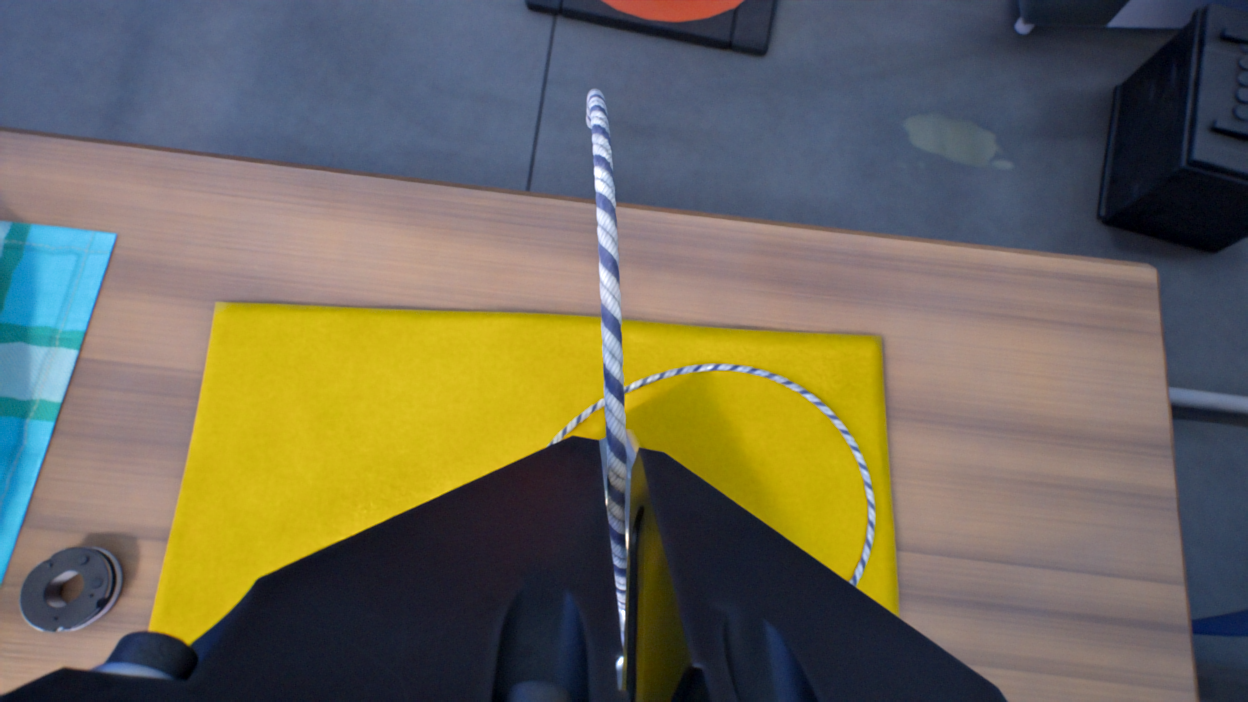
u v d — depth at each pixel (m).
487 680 0.059
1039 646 0.320
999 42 1.150
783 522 0.325
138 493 0.318
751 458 0.332
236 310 0.338
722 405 0.338
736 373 0.342
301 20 1.098
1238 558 0.960
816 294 0.357
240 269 0.346
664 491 0.101
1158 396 0.352
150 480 0.320
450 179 1.043
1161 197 0.989
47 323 0.334
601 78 1.098
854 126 1.098
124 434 0.324
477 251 0.354
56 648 0.301
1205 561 0.957
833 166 1.079
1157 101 1.022
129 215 0.350
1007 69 1.137
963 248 0.368
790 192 1.065
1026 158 1.099
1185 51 0.993
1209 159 0.912
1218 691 0.356
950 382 0.349
